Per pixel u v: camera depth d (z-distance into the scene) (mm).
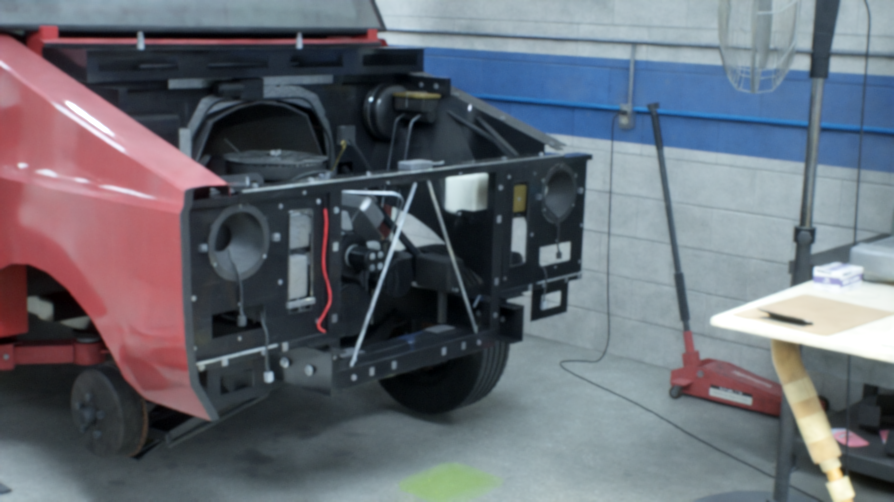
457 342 4155
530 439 4919
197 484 4354
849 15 5134
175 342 3274
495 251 4235
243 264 3445
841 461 4517
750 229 5564
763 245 5531
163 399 3451
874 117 5118
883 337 2527
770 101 5420
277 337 3553
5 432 4804
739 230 5601
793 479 4581
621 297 6080
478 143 4726
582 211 4612
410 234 6991
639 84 5858
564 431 5025
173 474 4438
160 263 3252
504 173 4206
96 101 3586
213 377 3407
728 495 4321
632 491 4419
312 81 4549
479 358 4791
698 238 5749
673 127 5764
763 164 5481
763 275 5549
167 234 3215
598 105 5994
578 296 6256
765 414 5320
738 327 2610
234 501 4217
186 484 4351
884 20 5039
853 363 4396
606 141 6024
